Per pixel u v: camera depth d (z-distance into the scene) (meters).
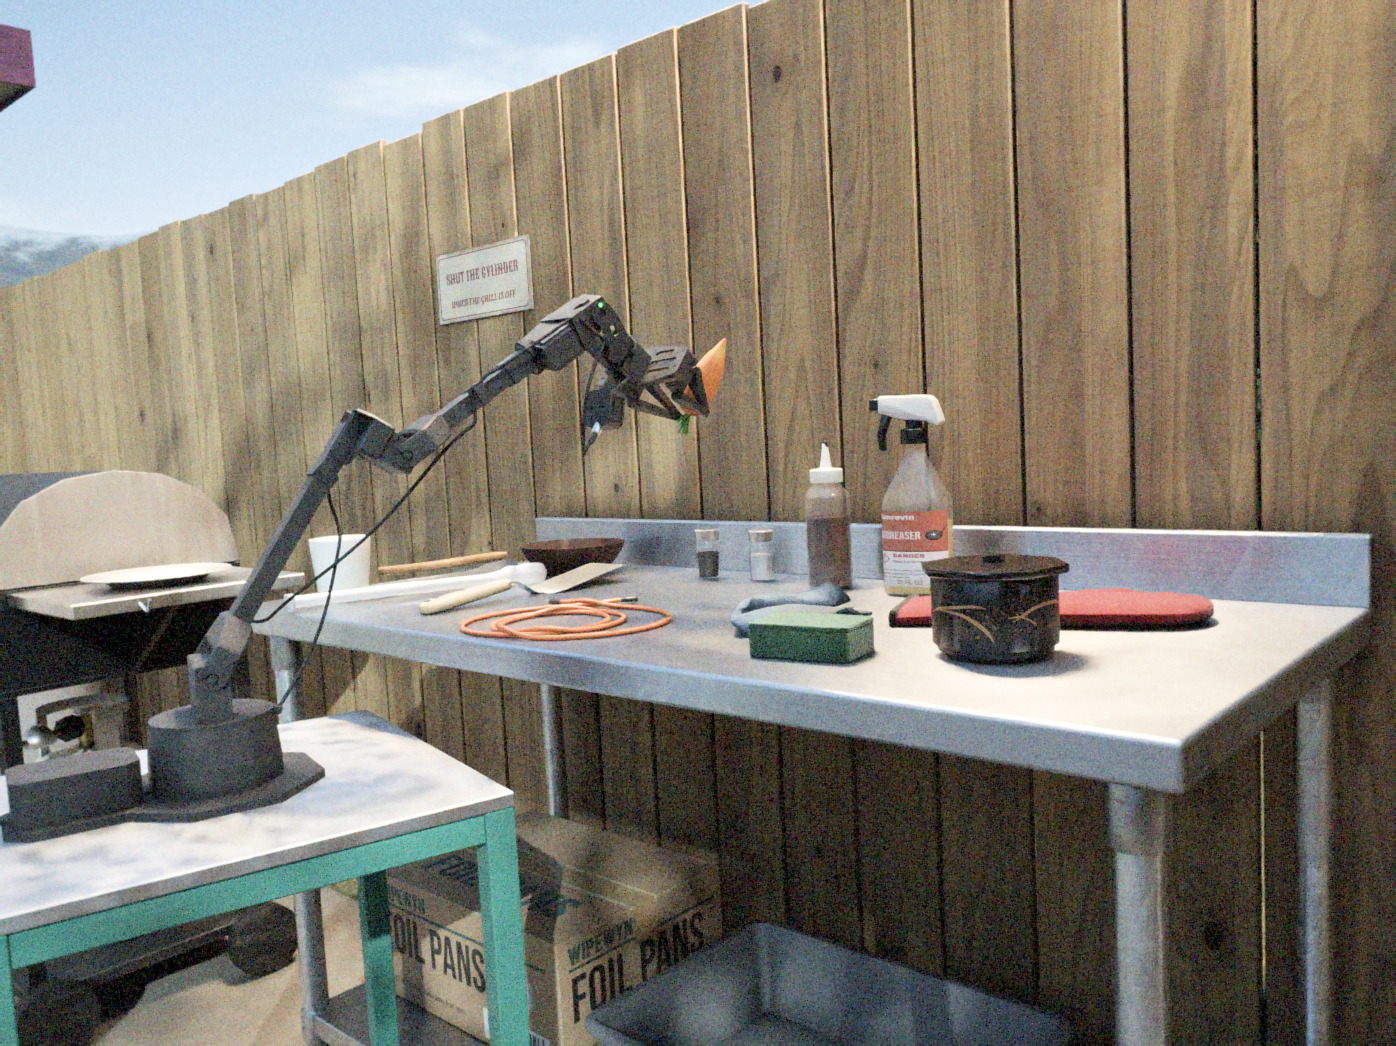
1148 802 0.813
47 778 1.065
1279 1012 1.337
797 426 1.734
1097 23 1.368
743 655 1.127
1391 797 1.236
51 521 2.114
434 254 2.318
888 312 1.605
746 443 1.806
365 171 2.458
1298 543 1.244
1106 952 1.477
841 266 1.651
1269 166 1.256
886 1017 1.537
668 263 1.881
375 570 2.589
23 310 3.985
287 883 1.002
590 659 1.163
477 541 2.315
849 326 1.652
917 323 1.575
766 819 1.855
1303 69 1.224
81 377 3.680
